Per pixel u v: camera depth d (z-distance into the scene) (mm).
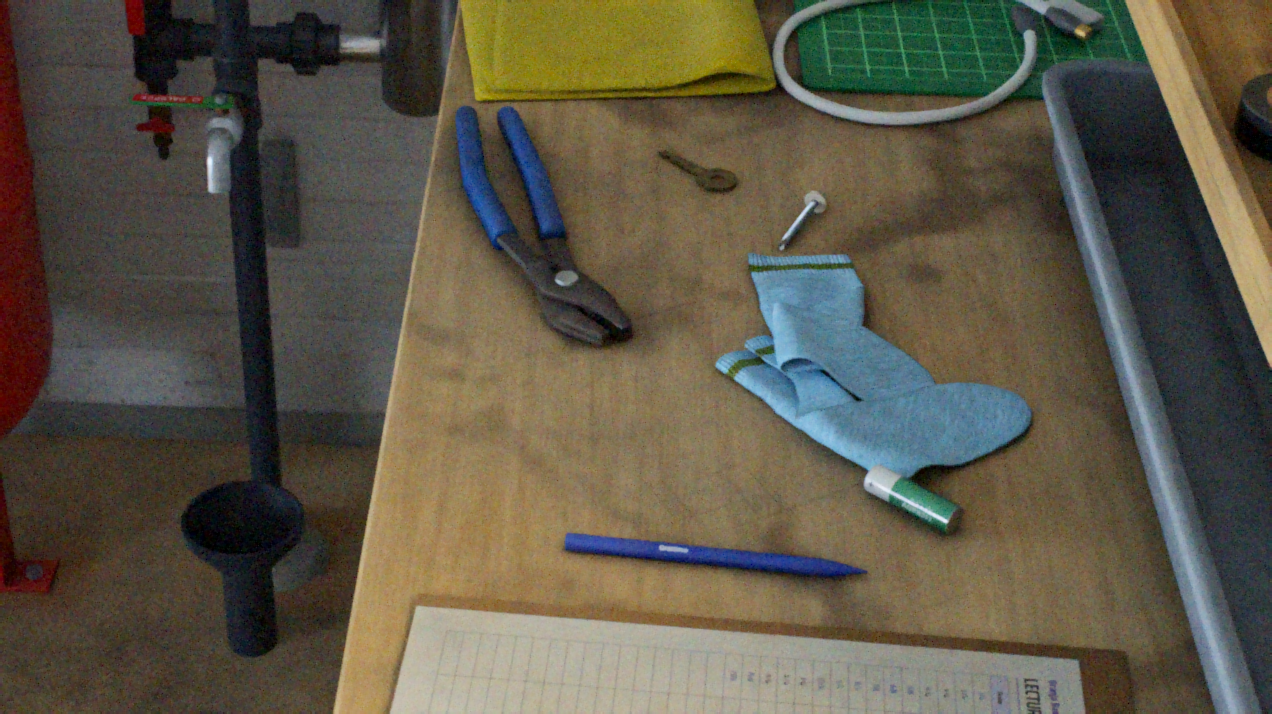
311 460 2483
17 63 2239
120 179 2314
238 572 2121
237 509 2193
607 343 1171
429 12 2088
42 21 2212
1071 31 1481
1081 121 1348
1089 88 1338
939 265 1252
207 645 2226
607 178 1319
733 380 1151
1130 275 1243
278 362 2446
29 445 2487
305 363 2447
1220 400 1145
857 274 1240
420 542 1033
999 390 1148
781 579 1020
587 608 994
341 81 2246
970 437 1113
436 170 1319
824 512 1063
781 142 1363
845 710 945
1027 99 1422
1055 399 1147
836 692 954
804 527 1053
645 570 1022
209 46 2133
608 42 1454
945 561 1036
